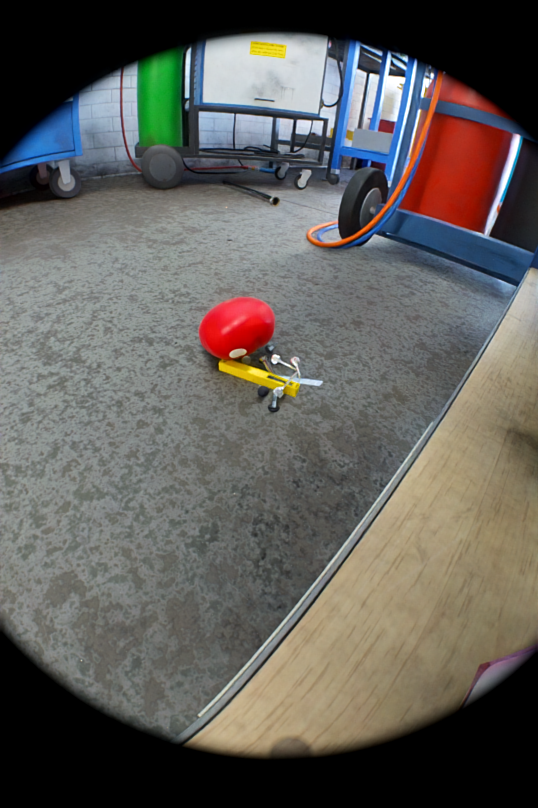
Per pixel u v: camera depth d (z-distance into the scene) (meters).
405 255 0.853
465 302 0.651
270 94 1.211
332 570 0.106
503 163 0.630
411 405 0.385
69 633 0.182
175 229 0.835
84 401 0.338
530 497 0.132
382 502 0.128
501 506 0.128
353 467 0.308
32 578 0.203
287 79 1.183
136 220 0.885
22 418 0.310
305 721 0.072
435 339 0.514
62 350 0.401
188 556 0.232
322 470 0.302
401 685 0.080
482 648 0.087
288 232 0.898
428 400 0.395
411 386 0.413
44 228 0.803
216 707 0.074
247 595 0.216
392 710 0.074
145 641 0.187
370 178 0.721
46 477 0.265
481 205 0.695
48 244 0.703
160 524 0.248
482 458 0.147
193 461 0.296
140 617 0.197
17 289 0.522
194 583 0.218
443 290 0.687
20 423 0.305
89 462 0.282
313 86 1.228
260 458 0.306
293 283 0.624
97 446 0.297
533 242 0.621
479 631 0.091
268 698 0.076
